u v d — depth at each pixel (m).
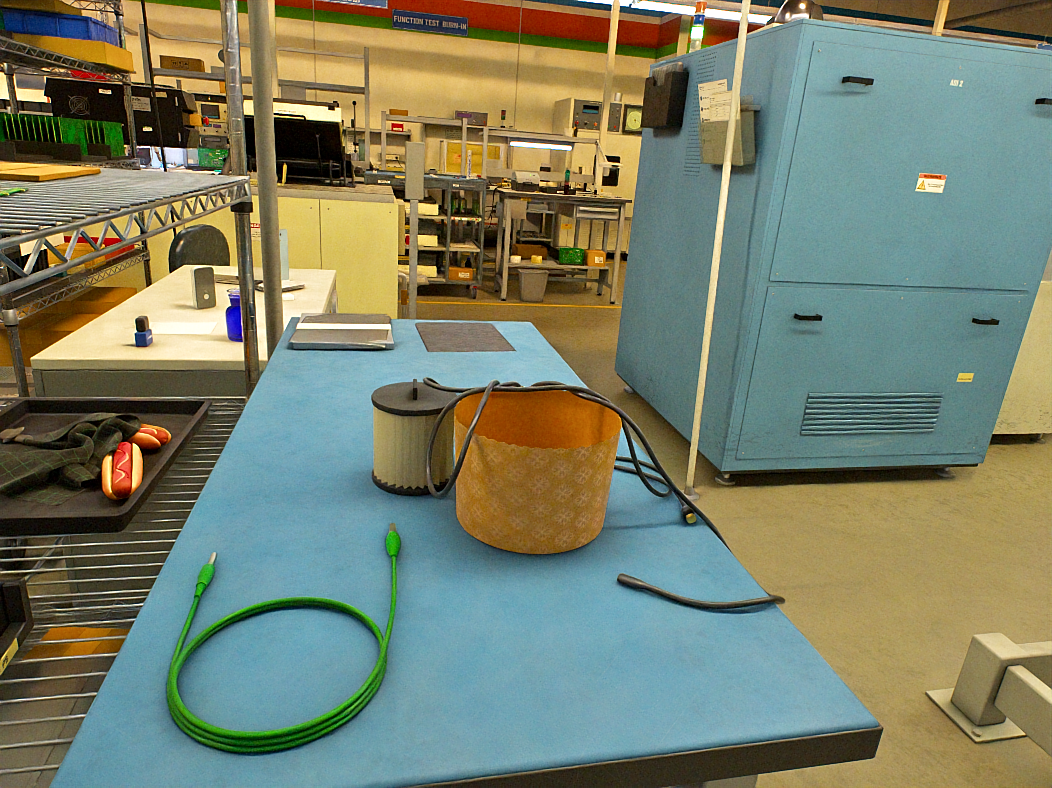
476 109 8.469
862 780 1.382
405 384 0.656
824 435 2.593
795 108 2.147
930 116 2.247
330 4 7.776
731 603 0.488
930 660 1.748
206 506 0.578
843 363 2.501
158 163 5.187
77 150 2.311
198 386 1.351
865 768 1.411
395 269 3.394
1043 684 1.430
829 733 0.392
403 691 0.396
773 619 0.485
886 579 2.093
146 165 5.204
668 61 3.015
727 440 2.513
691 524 0.607
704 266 2.683
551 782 0.358
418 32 8.053
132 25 7.462
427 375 0.957
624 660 0.434
